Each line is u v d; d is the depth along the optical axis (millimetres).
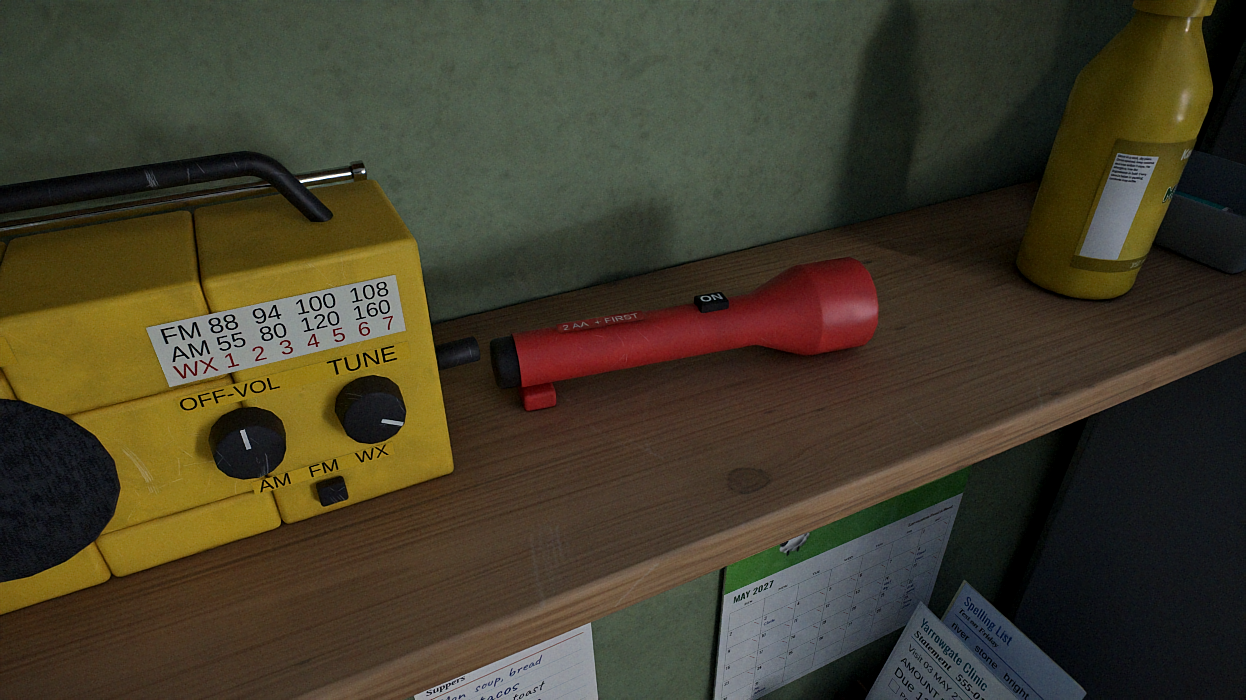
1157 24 372
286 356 262
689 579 297
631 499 309
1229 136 604
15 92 294
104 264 247
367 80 347
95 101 306
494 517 301
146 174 243
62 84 299
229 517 283
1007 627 769
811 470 322
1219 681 724
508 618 263
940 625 768
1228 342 411
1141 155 387
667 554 286
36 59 292
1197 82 373
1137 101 377
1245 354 633
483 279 424
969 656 741
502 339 346
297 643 254
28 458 239
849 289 367
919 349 397
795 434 342
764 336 370
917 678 791
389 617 263
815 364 386
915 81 492
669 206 455
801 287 366
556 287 447
